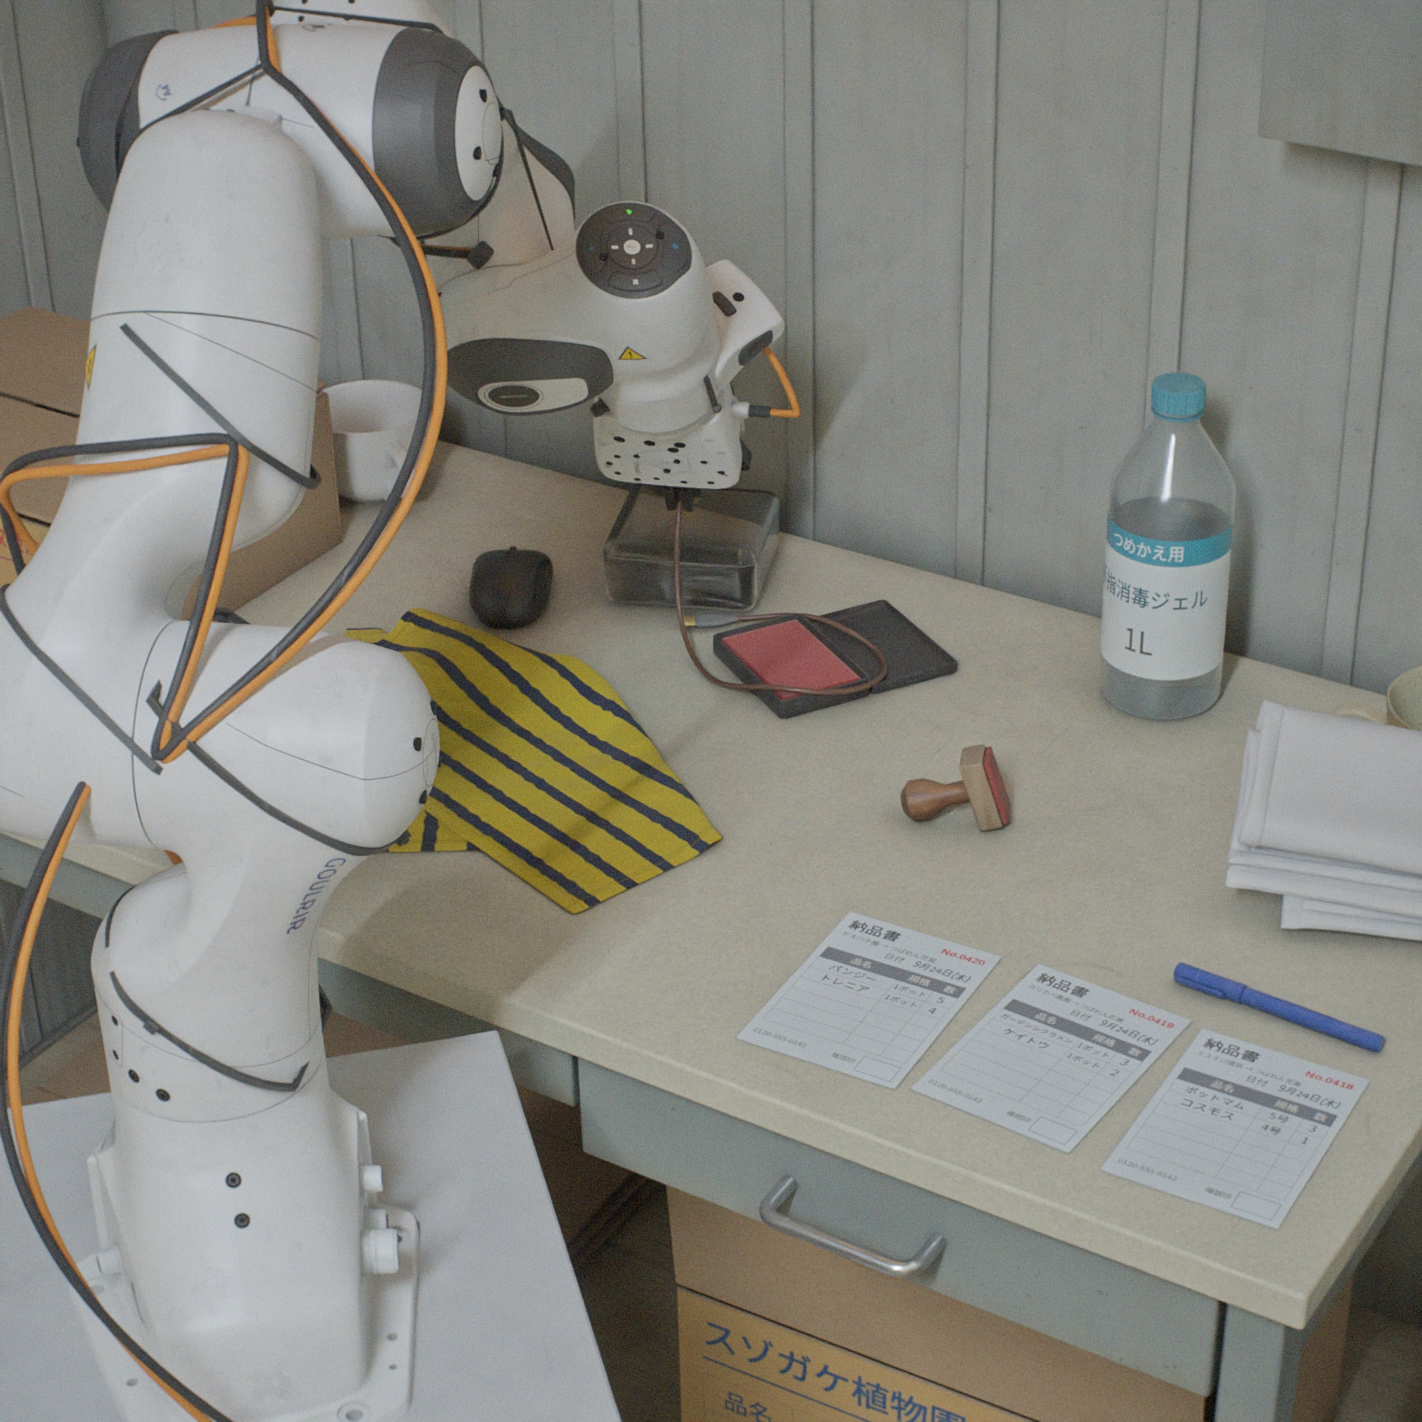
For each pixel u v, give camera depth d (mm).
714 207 2207
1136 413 2083
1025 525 2181
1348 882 1788
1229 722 2021
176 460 1329
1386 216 1903
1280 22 1787
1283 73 1801
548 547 2272
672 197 2225
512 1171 1613
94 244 2536
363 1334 1458
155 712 1322
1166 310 2027
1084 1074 1682
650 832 1912
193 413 1337
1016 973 1772
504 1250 1556
